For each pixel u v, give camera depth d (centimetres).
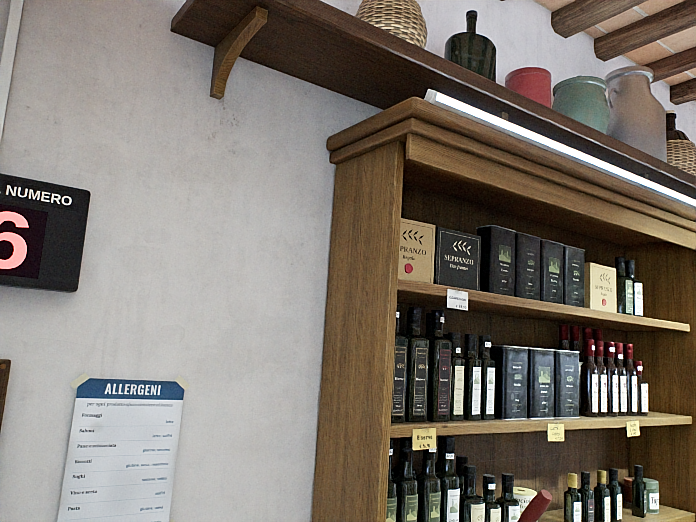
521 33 203.8
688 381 202.9
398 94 152.2
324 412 138.2
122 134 120.2
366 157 138.8
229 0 115.1
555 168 151.6
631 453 215.6
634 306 197.3
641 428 213.9
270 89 142.0
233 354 130.0
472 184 160.1
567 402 165.3
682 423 195.6
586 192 160.8
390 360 122.9
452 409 140.0
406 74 141.0
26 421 105.5
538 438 187.2
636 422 178.7
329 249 147.8
